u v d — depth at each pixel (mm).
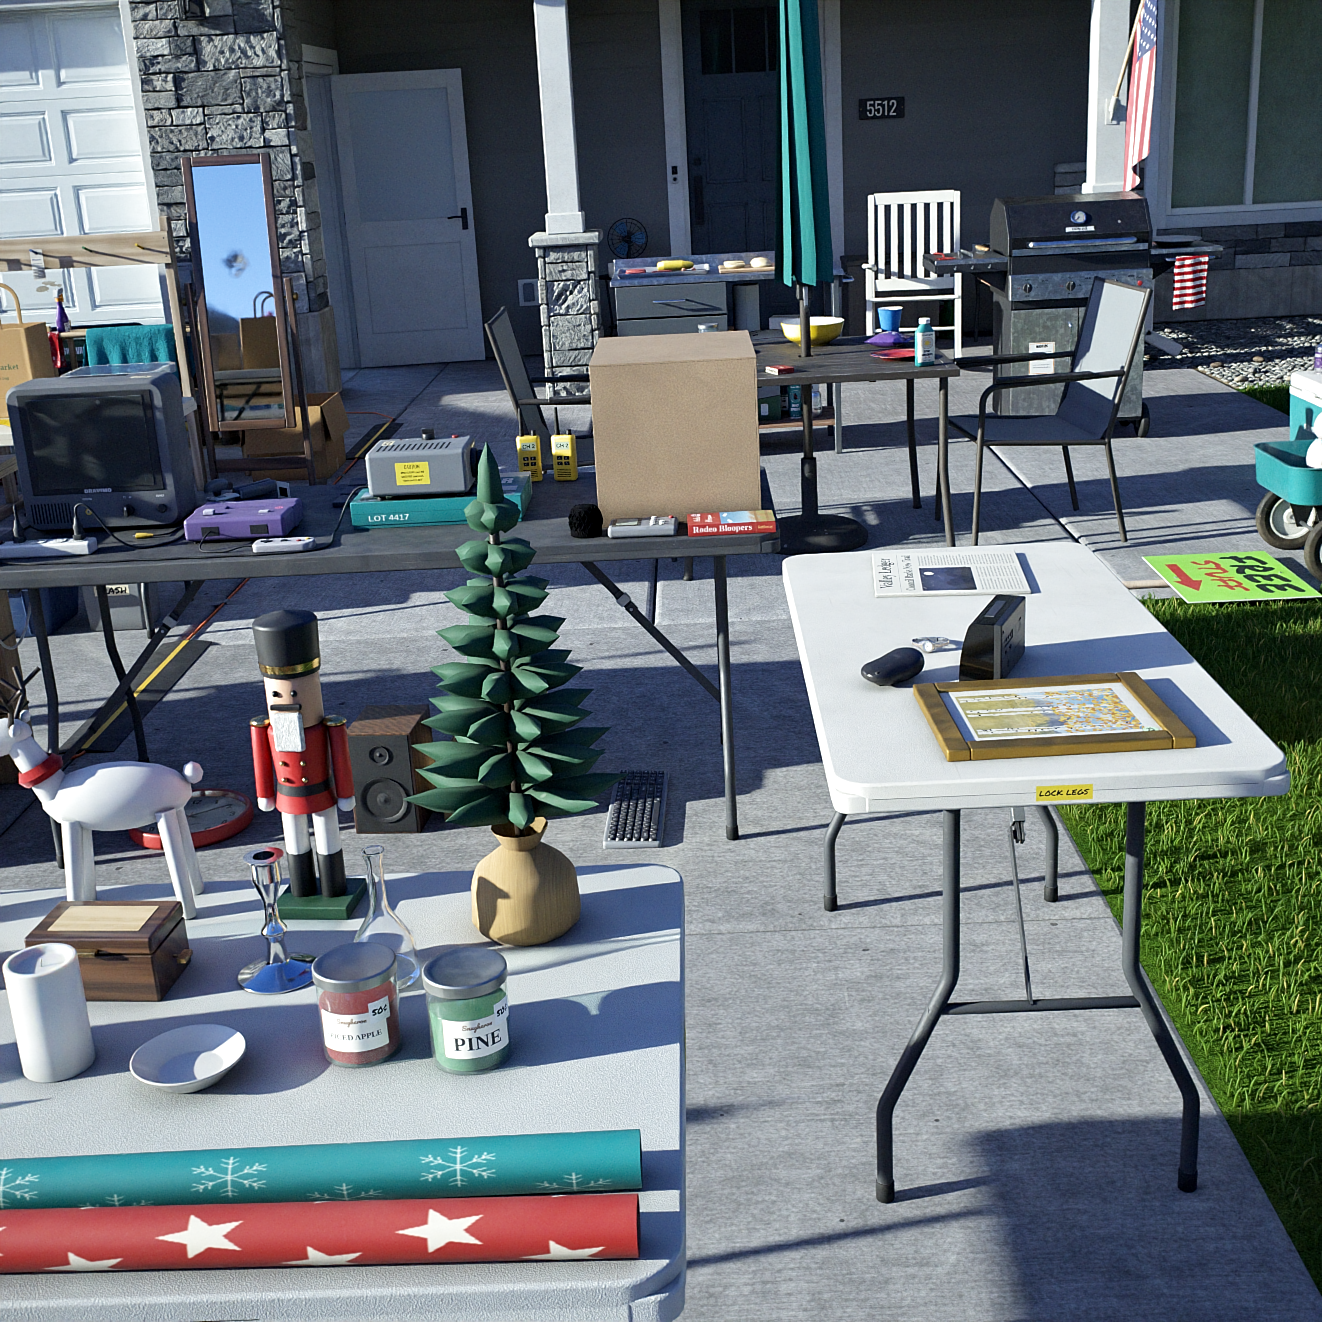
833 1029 3002
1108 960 3188
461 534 3661
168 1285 1297
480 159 11741
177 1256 1294
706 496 3624
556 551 3534
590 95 11586
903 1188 2550
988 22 11409
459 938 1828
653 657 5139
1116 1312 2265
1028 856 3645
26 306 10704
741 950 3305
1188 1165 2489
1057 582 3046
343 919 1885
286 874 3762
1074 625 2792
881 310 6470
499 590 1696
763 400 8099
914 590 3021
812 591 3076
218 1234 1293
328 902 1895
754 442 3585
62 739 4710
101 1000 1733
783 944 3319
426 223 11639
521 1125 1479
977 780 2181
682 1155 1426
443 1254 1286
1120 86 9326
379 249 11678
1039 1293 2310
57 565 3585
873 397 9546
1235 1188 2507
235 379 7557
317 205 10522
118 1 9883
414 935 1841
